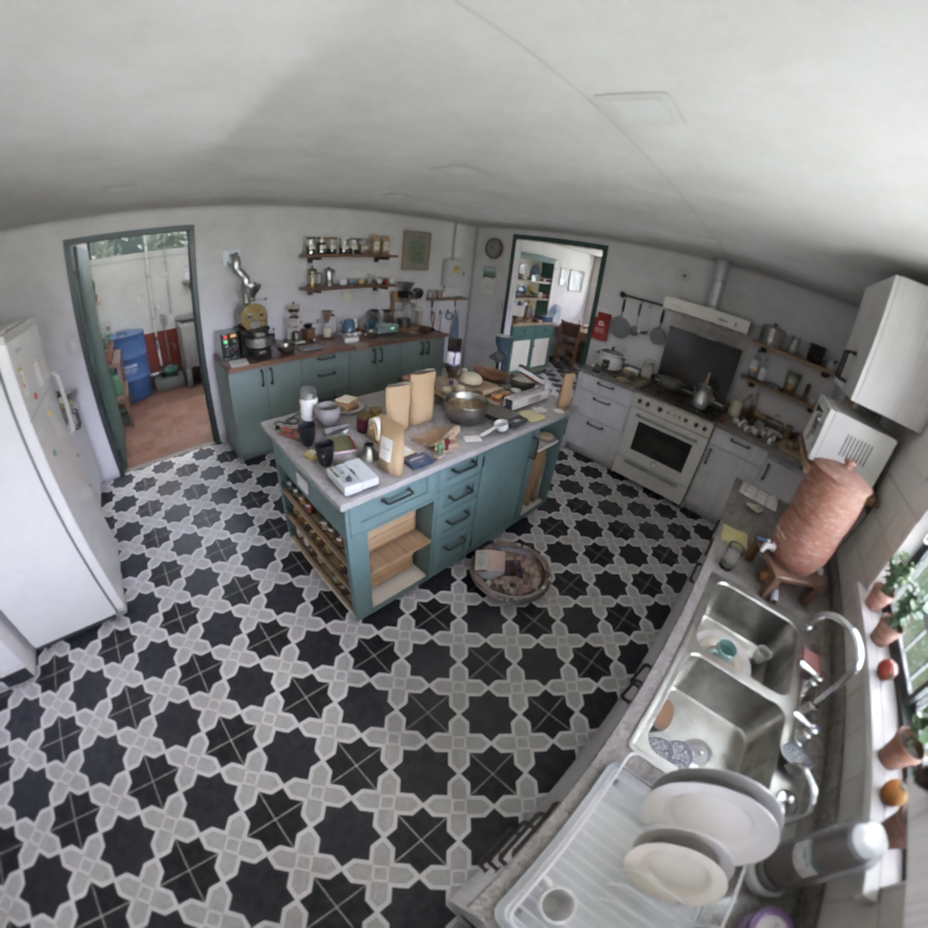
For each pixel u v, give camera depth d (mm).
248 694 1446
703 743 798
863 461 1046
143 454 3027
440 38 443
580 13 325
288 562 2221
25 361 1005
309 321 3514
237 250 2675
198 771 1077
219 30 345
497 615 2066
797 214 869
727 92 412
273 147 1095
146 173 1119
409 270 4064
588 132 813
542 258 5243
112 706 1176
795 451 2372
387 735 1405
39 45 207
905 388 821
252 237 2711
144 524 2258
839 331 2116
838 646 827
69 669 1235
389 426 1519
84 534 1332
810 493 957
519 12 348
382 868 916
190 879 713
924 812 130
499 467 2174
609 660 1821
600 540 2710
